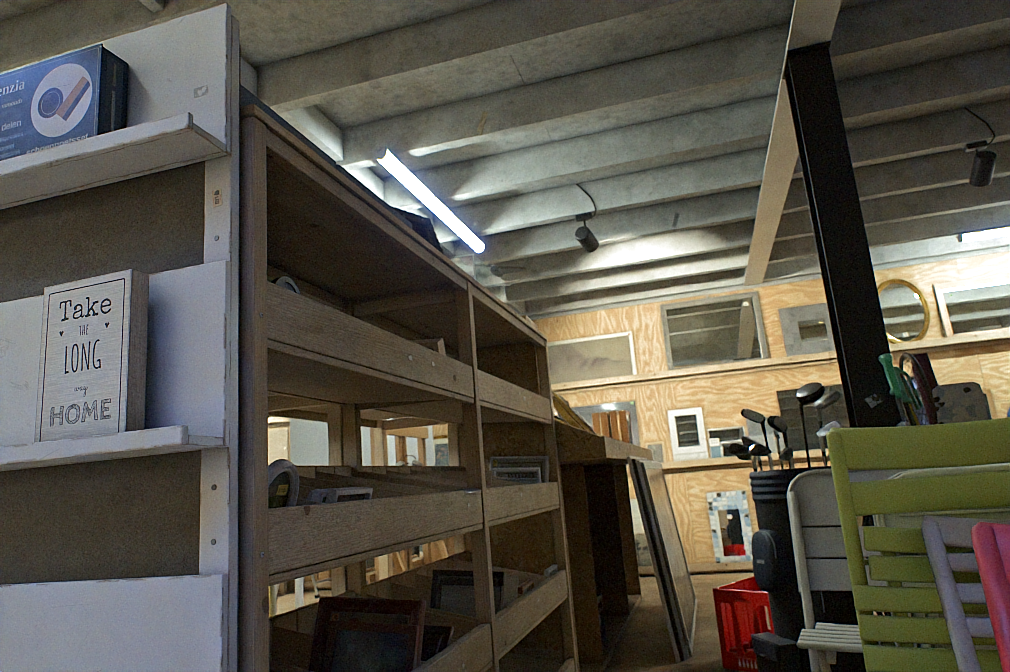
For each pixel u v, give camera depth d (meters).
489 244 5.017
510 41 2.555
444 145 3.260
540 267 5.500
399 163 3.335
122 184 1.087
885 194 4.331
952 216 5.251
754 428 5.983
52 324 0.963
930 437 1.184
